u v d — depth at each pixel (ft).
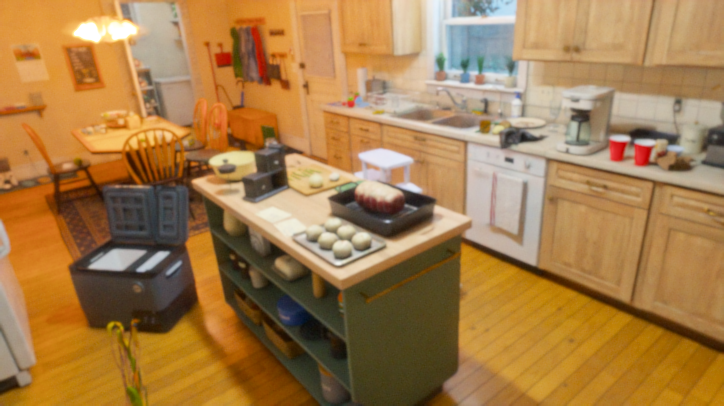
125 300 9.061
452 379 7.641
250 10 20.900
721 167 7.421
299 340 6.928
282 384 7.780
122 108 21.202
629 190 7.973
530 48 9.614
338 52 16.532
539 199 9.454
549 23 9.135
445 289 6.529
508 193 9.825
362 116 13.161
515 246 10.298
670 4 7.476
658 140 7.885
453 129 10.862
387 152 10.464
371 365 5.970
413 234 5.974
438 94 12.175
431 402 7.226
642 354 7.893
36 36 18.583
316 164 8.796
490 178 10.102
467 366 7.893
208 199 8.727
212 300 10.252
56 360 8.715
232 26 22.819
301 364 7.686
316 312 6.170
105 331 9.452
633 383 7.320
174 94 26.524
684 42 7.479
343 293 5.328
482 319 9.038
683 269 7.653
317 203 7.158
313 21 17.171
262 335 8.452
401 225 5.956
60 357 8.788
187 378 8.054
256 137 21.413
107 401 7.676
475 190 10.750
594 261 8.882
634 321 8.697
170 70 27.822
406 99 14.477
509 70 11.363
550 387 7.352
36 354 8.915
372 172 10.998
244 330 9.193
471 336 8.597
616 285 8.693
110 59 20.382
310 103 19.157
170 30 27.224
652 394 7.097
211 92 23.509
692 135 8.096
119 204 9.828
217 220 8.957
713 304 7.448
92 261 9.556
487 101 11.765
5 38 18.014
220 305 10.053
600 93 8.111
